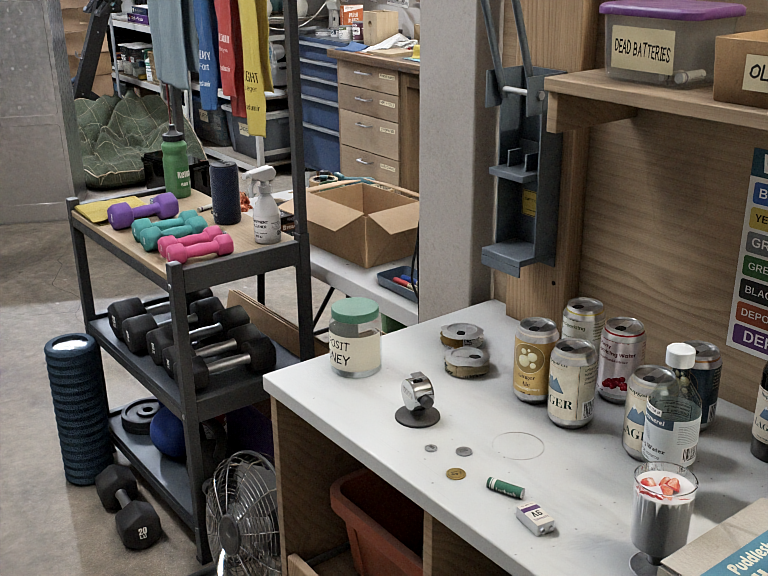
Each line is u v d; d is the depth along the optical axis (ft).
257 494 7.039
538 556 3.473
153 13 8.297
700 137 4.320
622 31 3.943
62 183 16.926
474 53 5.231
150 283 14.131
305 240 7.580
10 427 10.163
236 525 6.881
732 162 4.215
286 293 13.685
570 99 4.249
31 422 10.258
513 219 5.238
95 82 22.817
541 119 4.701
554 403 4.299
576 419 4.279
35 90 16.230
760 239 4.191
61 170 16.835
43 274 14.549
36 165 16.711
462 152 5.518
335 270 7.776
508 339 5.251
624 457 4.098
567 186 4.907
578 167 4.873
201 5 7.468
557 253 5.087
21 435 10.002
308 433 5.129
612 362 4.453
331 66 17.221
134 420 9.146
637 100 3.803
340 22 18.760
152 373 7.979
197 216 7.717
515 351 4.512
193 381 7.330
